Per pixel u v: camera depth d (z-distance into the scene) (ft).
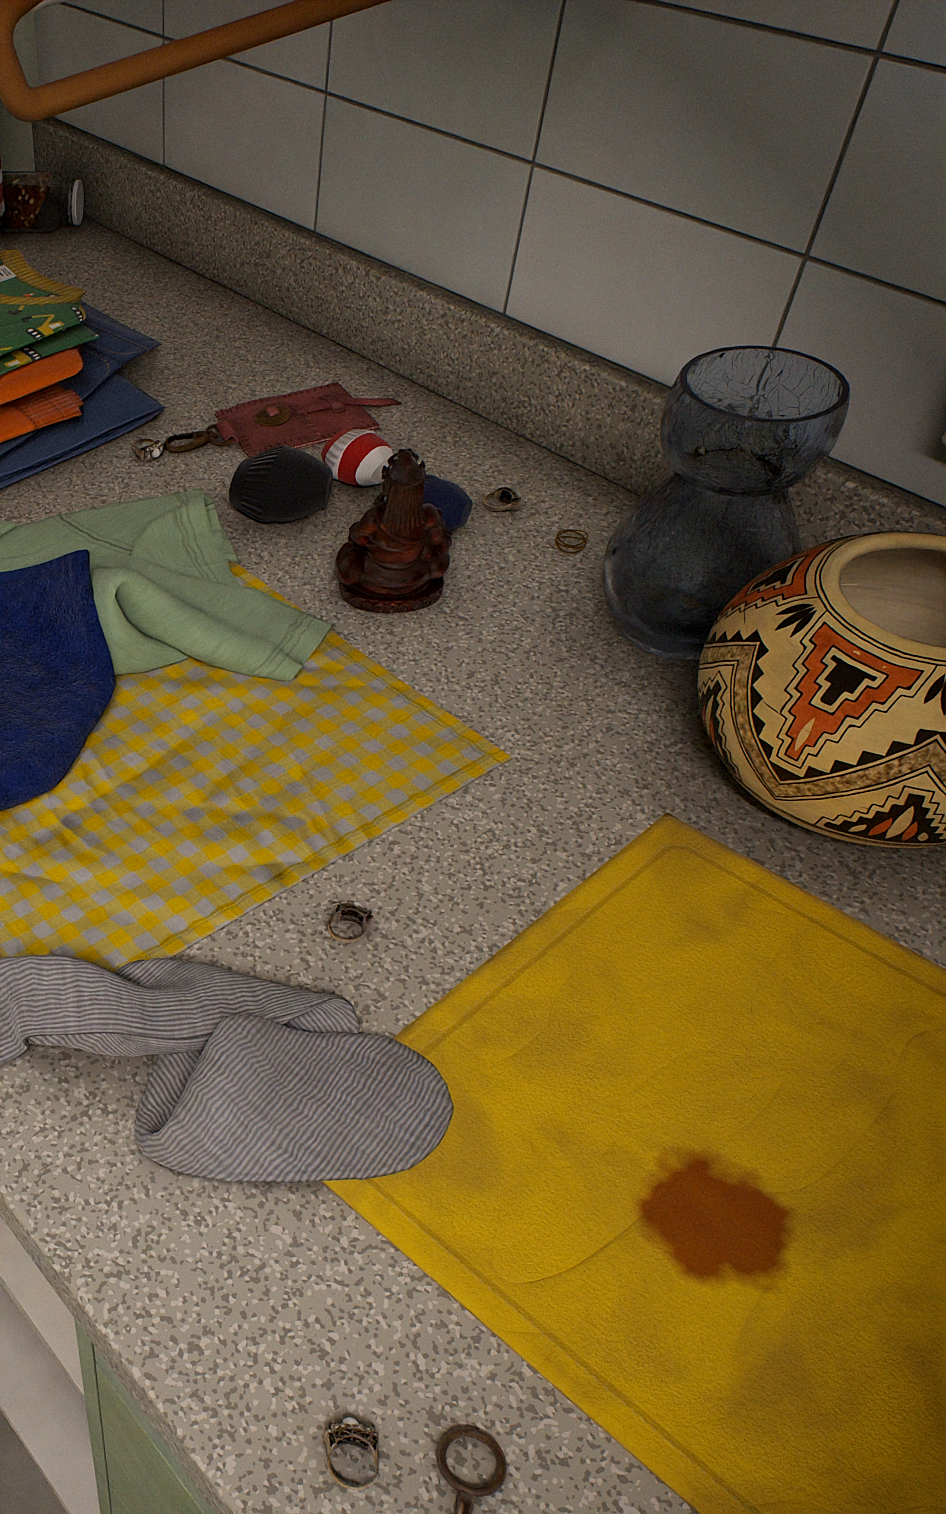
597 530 2.901
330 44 3.158
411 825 2.379
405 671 2.656
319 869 2.328
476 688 2.602
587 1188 1.871
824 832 2.170
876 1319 1.712
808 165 2.372
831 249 2.406
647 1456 1.629
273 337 3.616
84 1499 4.167
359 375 3.437
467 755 2.478
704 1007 2.050
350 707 2.598
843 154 2.323
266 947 2.229
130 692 2.692
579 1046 2.025
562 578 2.803
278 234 3.545
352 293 3.417
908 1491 1.576
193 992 2.076
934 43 2.127
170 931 2.268
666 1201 1.846
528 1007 2.081
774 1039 2.000
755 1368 1.687
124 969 2.202
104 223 4.182
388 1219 1.868
